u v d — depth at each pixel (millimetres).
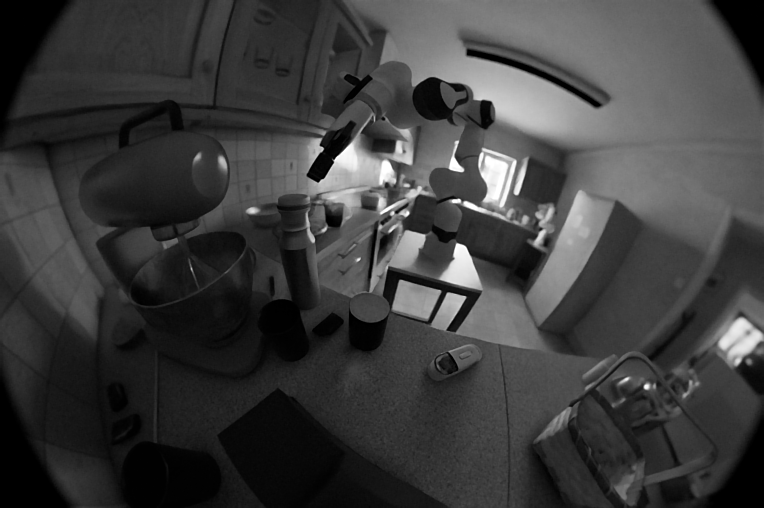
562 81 499
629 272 623
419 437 154
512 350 306
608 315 775
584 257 969
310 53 356
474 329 1426
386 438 151
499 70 840
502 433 144
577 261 1059
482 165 2736
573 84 452
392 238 1461
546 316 1324
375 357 279
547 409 159
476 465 105
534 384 217
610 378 152
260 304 276
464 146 530
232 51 140
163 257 128
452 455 125
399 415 186
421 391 226
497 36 464
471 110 436
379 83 223
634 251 585
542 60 465
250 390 157
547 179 1999
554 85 634
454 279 594
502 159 2530
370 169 2028
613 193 861
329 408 178
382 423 172
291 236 259
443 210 627
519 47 469
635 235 561
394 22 573
